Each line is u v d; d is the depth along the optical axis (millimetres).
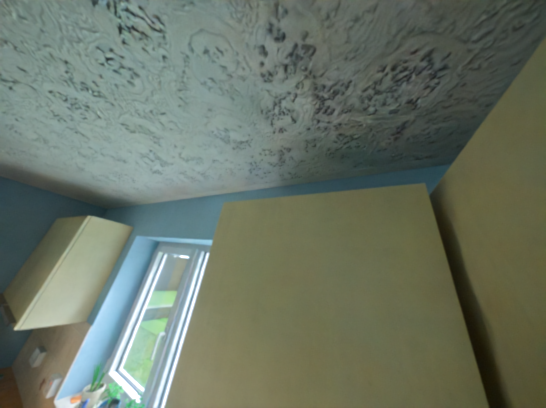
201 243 1181
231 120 533
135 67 422
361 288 289
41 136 770
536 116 140
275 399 278
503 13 264
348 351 263
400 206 316
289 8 292
